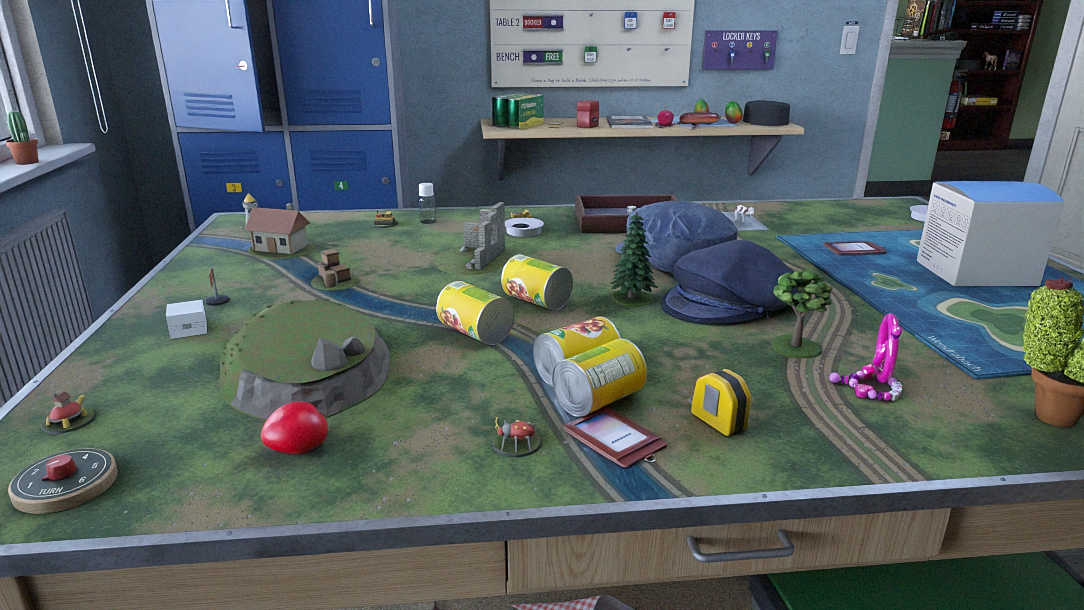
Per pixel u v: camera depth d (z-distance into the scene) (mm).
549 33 3081
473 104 3179
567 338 1003
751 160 3385
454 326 1159
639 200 1839
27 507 766
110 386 1017
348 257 1517
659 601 1554
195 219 2787
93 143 2797
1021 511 930
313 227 1707
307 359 1000
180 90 2587
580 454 876
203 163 2710
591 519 777
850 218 1809
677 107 3287
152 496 797
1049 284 914
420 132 3200
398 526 754
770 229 1720
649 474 840
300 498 796
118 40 2924
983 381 1049
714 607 1540
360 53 2625
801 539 881
